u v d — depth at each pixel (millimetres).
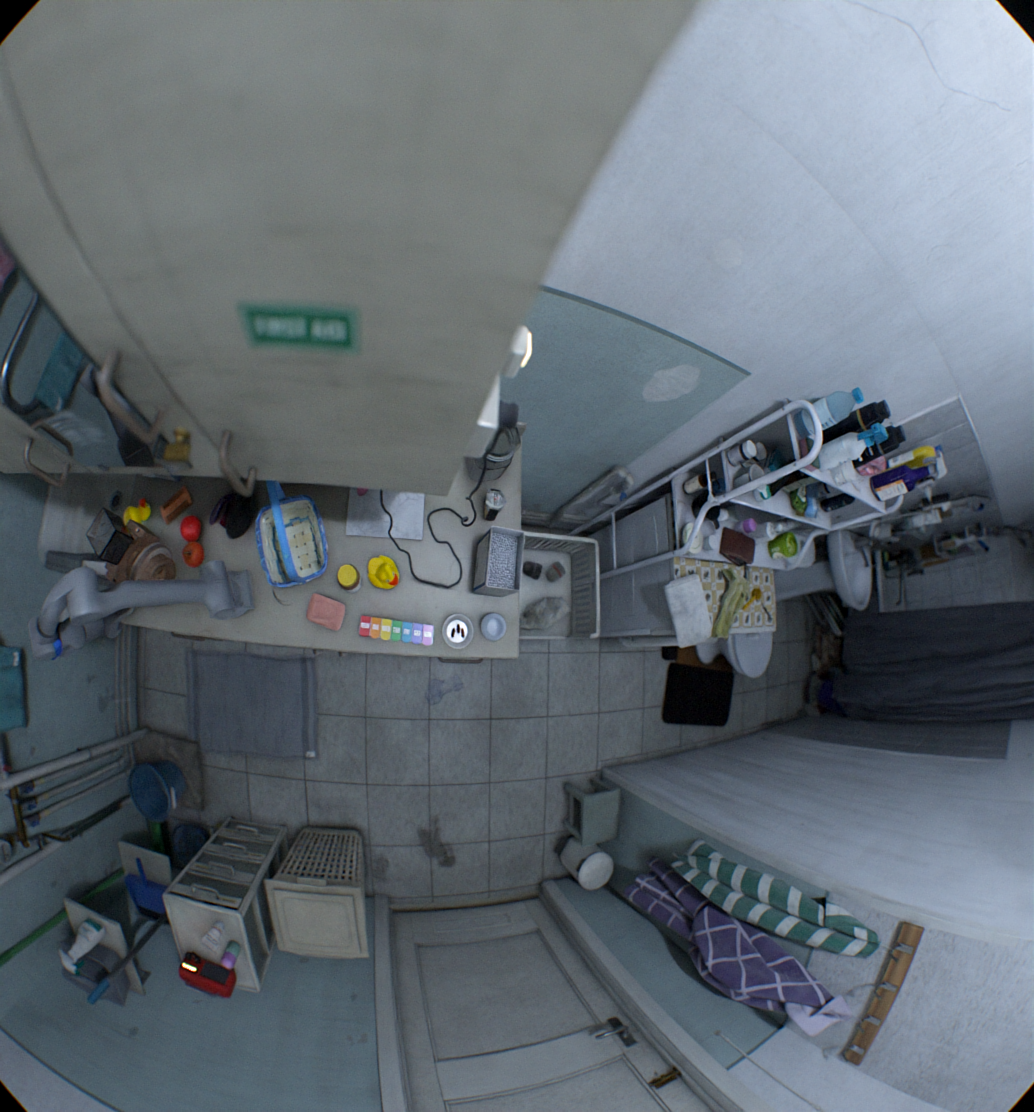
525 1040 796
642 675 2138
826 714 2516
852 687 2161
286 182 113
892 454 948
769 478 858
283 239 143
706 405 929
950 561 1891
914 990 263
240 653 1502
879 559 2162
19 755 446
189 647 1420
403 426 349
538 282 191
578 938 1306
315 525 846
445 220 150
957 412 620
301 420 325
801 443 780
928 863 513
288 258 156
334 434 356
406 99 88
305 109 81
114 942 424
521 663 1930
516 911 1605
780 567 1406
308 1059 508
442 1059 685
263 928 896
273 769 1469
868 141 198
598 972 1104
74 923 362
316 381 271
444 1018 880
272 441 357
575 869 1588
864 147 210
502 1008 955
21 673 529
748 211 394
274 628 841
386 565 886
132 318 153
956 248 249
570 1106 505
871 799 1022
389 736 1676
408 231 154
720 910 950
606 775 1921
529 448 1240
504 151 116
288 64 60
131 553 632
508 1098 544
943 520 1442
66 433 238
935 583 2029
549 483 1520
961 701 1312
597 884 1577
